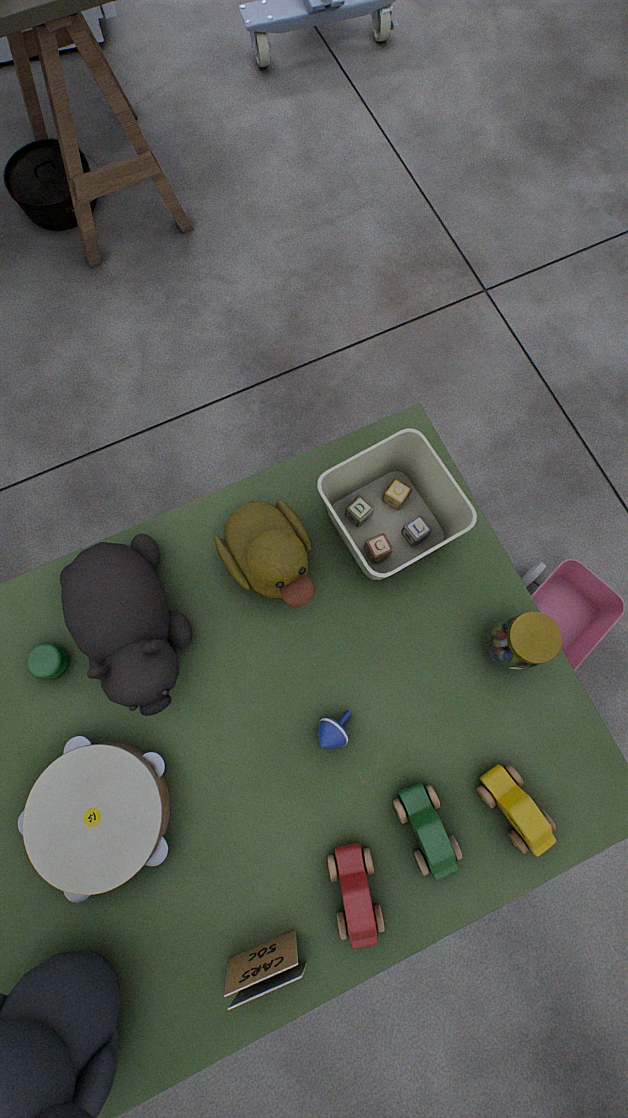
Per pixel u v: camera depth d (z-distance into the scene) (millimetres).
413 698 855
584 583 1490
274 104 2151
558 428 1802
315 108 2145
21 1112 532
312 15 2071
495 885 790
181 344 1884
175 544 918
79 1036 627
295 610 890
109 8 2117
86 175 1656
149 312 1916
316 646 875
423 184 2052
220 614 888
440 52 2217
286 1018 750
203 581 902
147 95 2164
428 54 2214
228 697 856
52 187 1902
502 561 909
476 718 847
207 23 2260
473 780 825
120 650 760
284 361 1866
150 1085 732
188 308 1920
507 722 846
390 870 795
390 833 807
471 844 803
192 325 1902
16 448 1789
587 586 1489
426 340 1885
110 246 1986
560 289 1935
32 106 1949
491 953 1429
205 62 2207
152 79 2185
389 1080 1362
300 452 1783
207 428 1805
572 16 2265
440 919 779
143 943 773
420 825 758
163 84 2178
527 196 2037
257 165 2076
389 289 1937
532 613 761
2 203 2035
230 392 1837
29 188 1902
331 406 1824
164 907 784
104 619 754
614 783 823
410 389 1839
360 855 771
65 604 779
